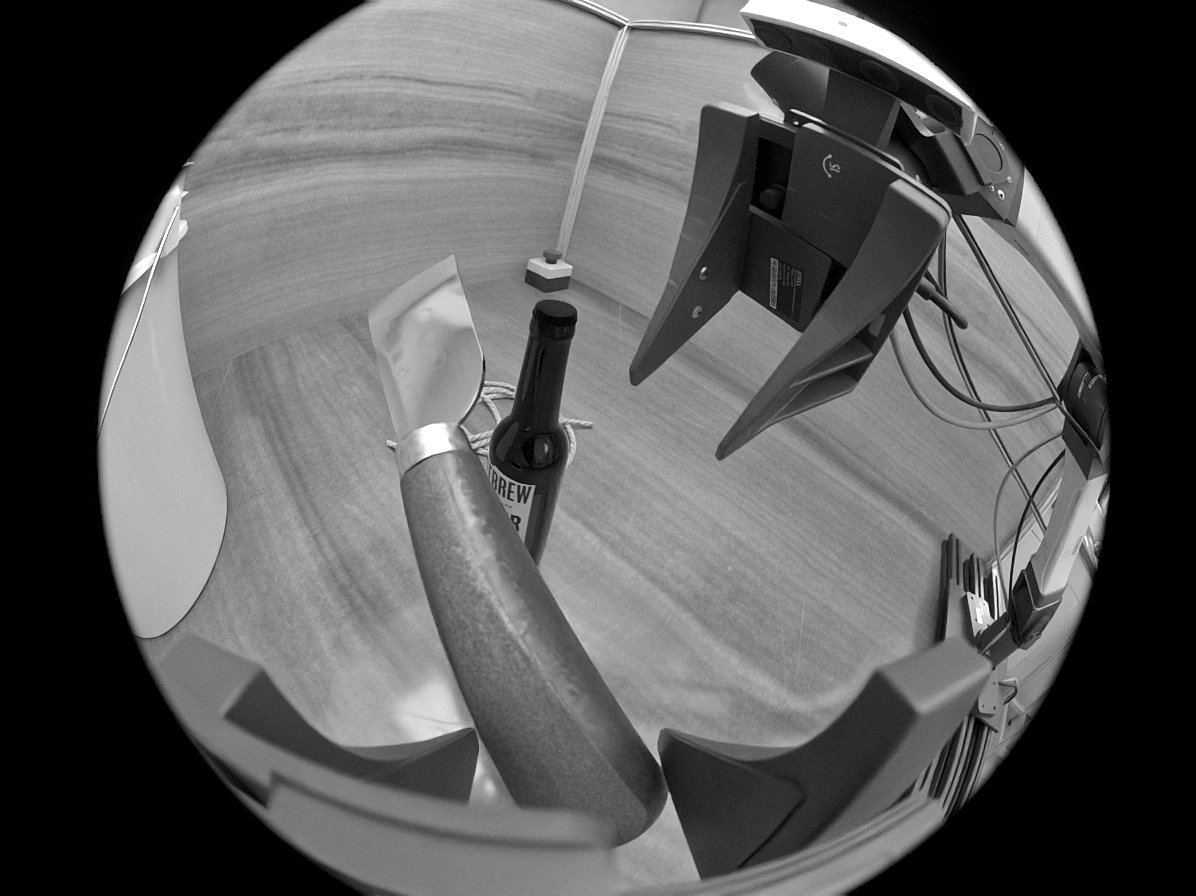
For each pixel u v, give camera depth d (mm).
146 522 141
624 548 397
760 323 695
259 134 256
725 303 190
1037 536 890
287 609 249
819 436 665
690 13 1208
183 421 194
